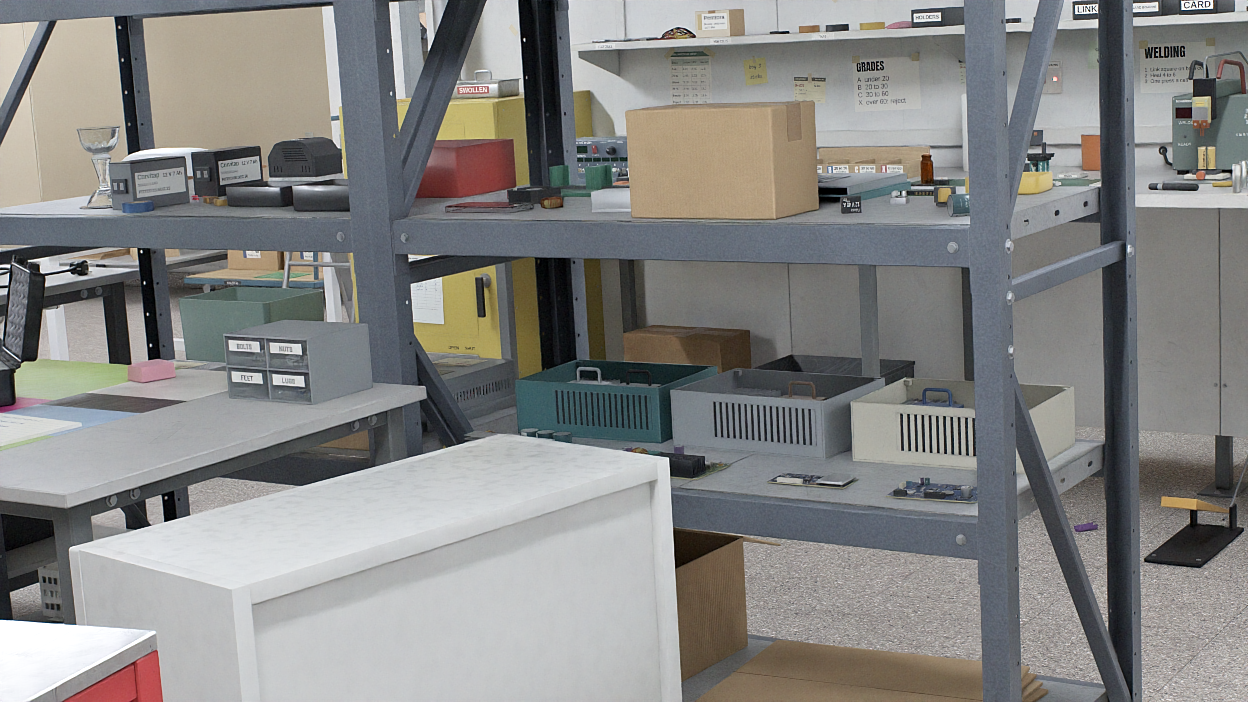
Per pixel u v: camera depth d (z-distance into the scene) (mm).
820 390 3732
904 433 3407
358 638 2472
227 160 4285
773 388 3791
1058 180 5099
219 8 3694
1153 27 5315
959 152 5679
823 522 3179
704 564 3777
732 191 3223
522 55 4014
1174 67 5302
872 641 4378
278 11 7009
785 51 5926
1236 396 5396
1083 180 5062
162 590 2405
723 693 3568
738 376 3832
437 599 2564
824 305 6037
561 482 2735
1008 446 2995
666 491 2848
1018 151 3006
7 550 4706
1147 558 4845
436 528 2530
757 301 6162
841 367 5834
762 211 3199
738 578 3881
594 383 3788
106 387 3580
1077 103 5465
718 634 3831
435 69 3726
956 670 3617
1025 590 4684
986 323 2962
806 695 3533
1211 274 5376
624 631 2832
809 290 6056
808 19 5899
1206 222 5359
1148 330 5498
